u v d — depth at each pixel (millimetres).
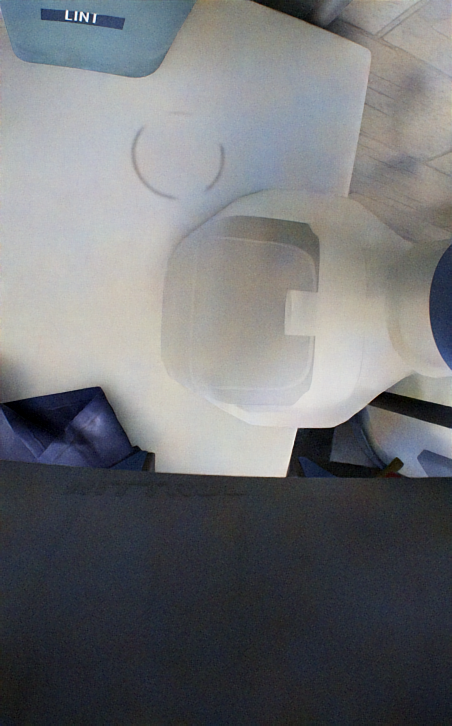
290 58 360
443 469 801
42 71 309
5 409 306
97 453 327
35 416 325
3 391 319
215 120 347
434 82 467
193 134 343
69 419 331
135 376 343
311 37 364
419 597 50
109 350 337
